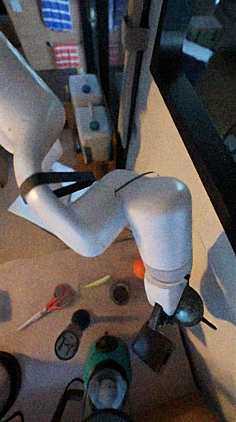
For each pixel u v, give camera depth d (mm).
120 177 210
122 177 209
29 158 157
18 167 163
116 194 195
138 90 569
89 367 437
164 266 193
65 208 162
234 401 365
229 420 401
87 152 1156
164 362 531
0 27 2341
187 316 307
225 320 342
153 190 161
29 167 155
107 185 201
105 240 180
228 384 375
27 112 167
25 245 1503
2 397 431
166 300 236
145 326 561
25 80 169
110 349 458
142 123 592
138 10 385
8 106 167
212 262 347
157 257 183
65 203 765
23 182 160
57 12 1692
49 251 1497
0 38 170
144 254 198
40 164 170
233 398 367
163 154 475
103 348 463
